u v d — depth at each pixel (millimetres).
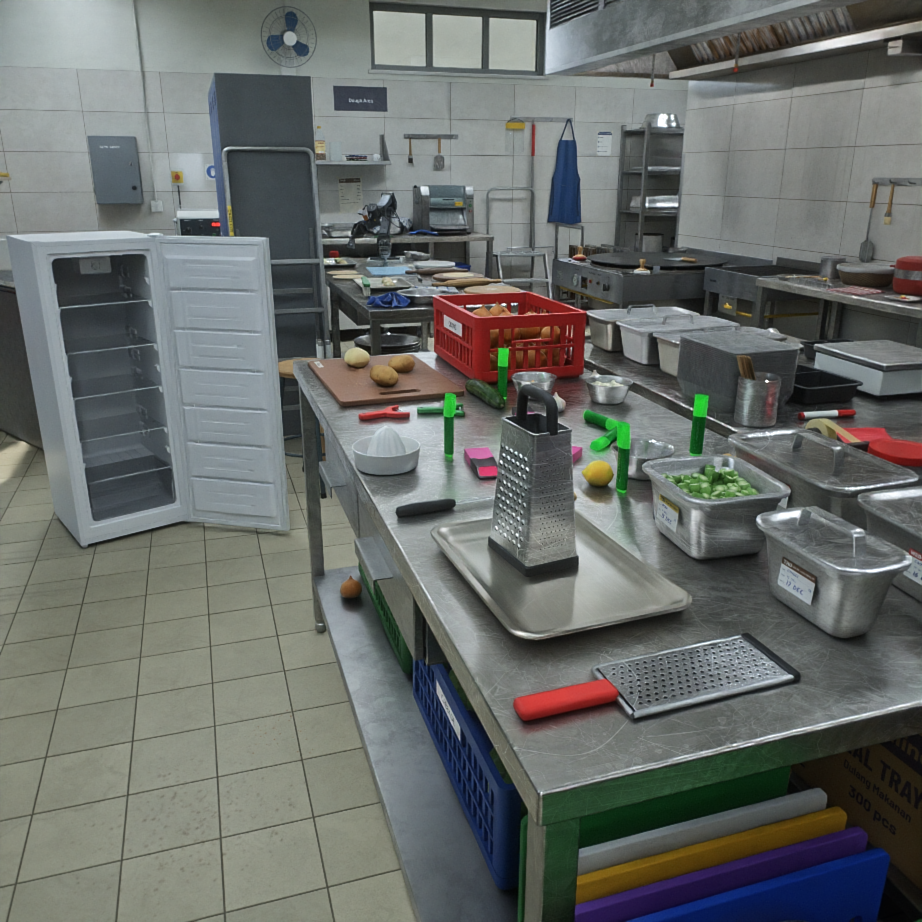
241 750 2050
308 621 2639
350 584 2349
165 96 6551
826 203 4918
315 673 2366
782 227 5305
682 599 986
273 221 4125
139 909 1608
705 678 854
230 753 2040
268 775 1966
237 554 3100
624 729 787
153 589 2839
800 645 927
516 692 842
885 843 1475
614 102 7685
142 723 2150
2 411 4439
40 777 1960
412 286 3992
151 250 3001
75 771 1977
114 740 2085
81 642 2518
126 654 2457
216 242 2913
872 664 892
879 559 912
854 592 901
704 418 1515
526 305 2431
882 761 1460
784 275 4654
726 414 1813
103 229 6713
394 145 7203
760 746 773
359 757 2027
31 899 1629
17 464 4045
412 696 1931
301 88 3973
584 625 925
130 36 6352
